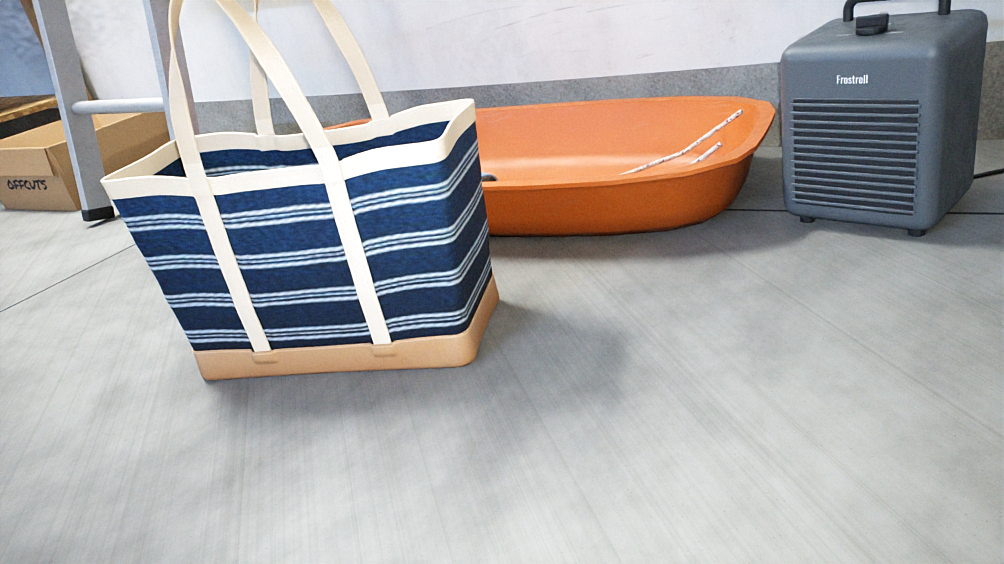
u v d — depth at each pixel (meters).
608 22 1.574
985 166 1.263
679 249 1.212
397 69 1.883
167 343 1.267
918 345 0.888
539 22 1.647
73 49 1.860
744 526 0.703
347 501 0.836
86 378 1.213
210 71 2.200
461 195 0.973
